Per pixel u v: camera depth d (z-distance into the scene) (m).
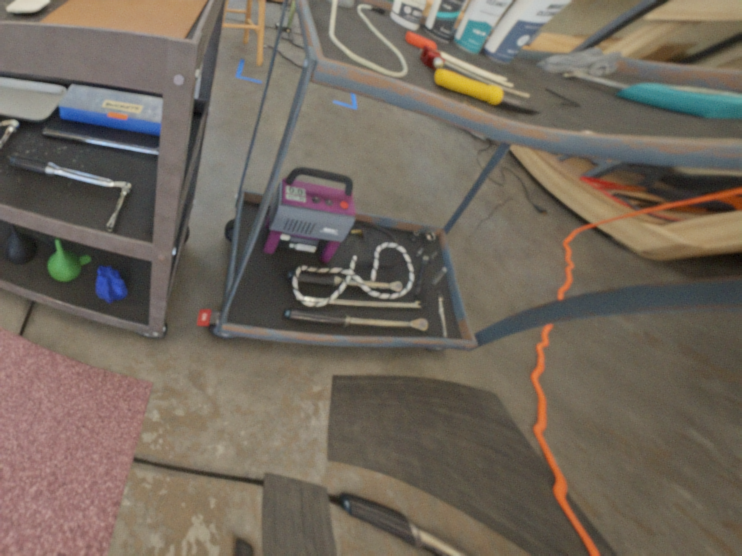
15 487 0.647
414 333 0.886
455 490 0.734
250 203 1.216
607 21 2.016
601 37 1.674
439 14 0.650
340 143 1.738
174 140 0.481
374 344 0.860
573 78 0.637
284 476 0.710
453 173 1.687
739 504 0.865
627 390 0.974
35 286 0.923
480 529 0.710
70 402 0.811
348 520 0.672
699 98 0.506
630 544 0.766
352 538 0.658
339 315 0.907
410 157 1.732
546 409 0.890
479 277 1.201
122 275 0.989
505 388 0.906
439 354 0.964
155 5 0.626
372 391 0.880
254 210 1.196
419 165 1.695
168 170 0.514
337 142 1.740
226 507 0.662
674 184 1.550
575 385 0.951
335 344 0.873
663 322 1.162
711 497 0.858
